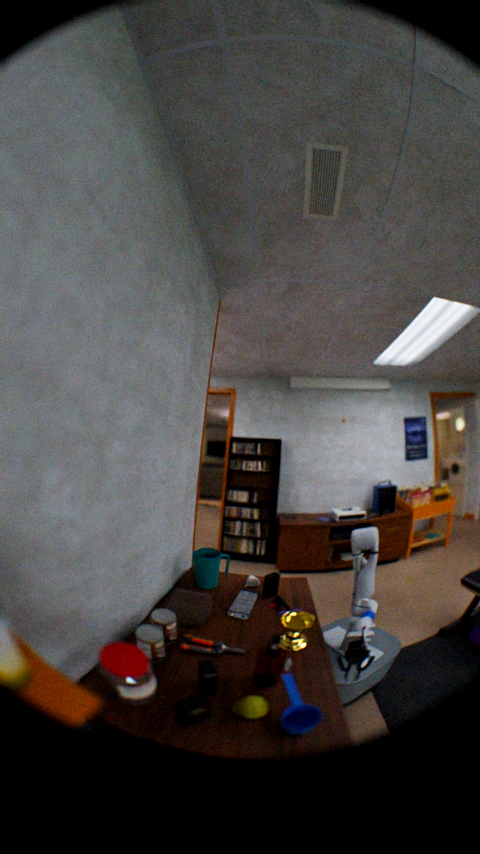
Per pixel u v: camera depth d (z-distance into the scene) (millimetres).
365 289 1174
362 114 305
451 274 835
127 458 506
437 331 1395
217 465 8362
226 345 2110
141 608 408
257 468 2438
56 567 211
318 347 1975
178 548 764
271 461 2509
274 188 690
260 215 828
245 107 370
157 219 572
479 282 780
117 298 457
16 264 191
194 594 560
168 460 746
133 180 407
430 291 1027
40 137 117
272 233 918
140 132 349
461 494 3036
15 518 173
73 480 319
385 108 246
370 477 2257
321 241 917
